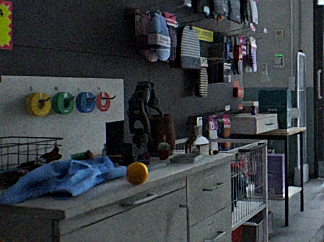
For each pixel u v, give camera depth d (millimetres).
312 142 5455
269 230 3352
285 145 3527
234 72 3137
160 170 1571
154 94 1768
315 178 5465
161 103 2458
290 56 5488
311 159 5464
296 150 5061
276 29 5519
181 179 1598
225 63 2921
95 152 1933
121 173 1410
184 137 2695
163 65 2475
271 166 3613
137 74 2249
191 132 2776
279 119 3540
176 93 2607
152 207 1425
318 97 5365
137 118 1624
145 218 1388
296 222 3649
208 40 2954
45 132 1669
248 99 5631
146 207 1394
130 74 2195
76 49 1844
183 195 1610
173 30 2321
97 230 1180
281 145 5548
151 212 1419
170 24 2286
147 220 1398
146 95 1650
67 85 1776
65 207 1062
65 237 1070
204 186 1764
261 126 3122
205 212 1771
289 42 5485
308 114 5456
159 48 2132
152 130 1884
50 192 1220
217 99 3123
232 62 3118
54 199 1141
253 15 3371
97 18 1964
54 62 1731
